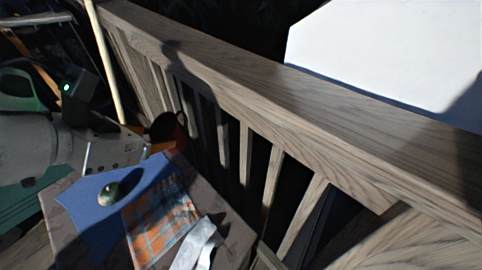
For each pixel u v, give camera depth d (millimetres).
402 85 303
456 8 239
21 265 954
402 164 202
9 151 205
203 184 639
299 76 337
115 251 502
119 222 551
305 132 260
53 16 822
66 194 614
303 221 521
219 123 606
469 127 279
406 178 196
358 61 327
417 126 244
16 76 238
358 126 243
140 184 637
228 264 480
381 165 207
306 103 278
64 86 261
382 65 307
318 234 1331
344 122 248
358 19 301
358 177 285
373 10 285
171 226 539
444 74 269
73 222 553
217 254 495
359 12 297
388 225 261
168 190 617
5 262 967
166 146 403
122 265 480
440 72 270
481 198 178
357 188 296
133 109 1525
